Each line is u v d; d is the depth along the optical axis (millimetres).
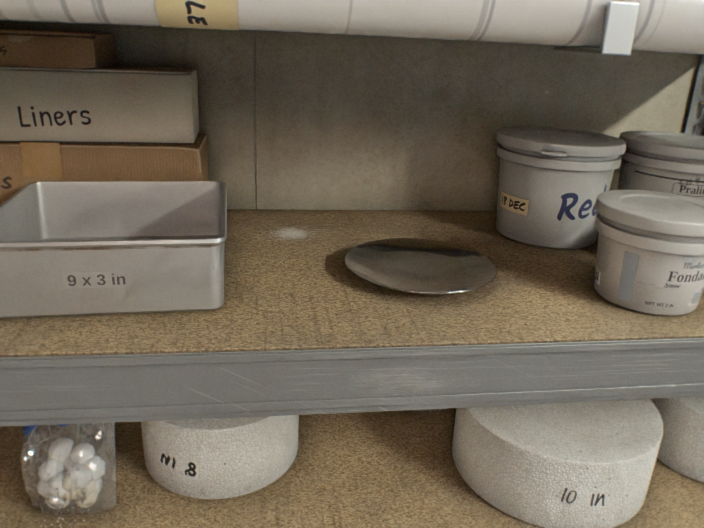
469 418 750
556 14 404
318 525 694
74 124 764
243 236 823
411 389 571
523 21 406
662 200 677
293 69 898
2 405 518
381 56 909
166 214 786
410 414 909
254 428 708
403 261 756
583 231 827
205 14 381
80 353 515
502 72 943
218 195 788
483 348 565
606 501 687
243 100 903
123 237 785
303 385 553
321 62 900
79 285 563
